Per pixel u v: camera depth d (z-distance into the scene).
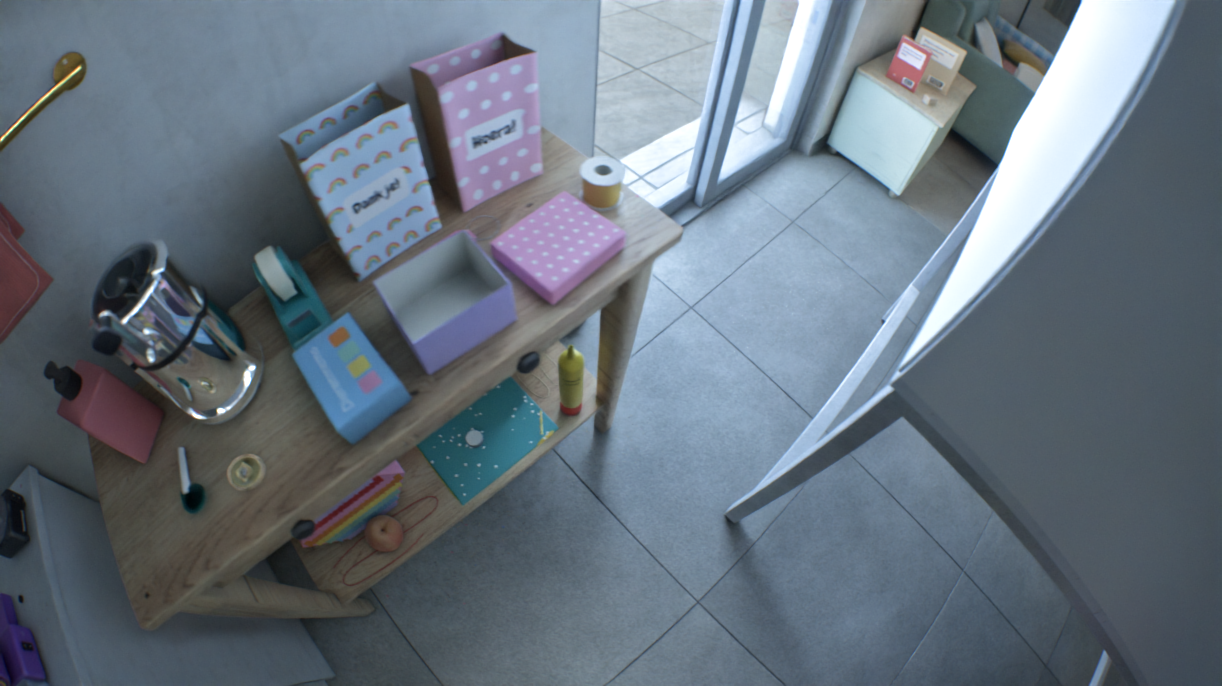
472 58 0.565
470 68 0.576
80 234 0.349
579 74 0.770
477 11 0.557
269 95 0.446
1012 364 0.341
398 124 0.487
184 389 0.422
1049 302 0.282
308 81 0.470
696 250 1.622
